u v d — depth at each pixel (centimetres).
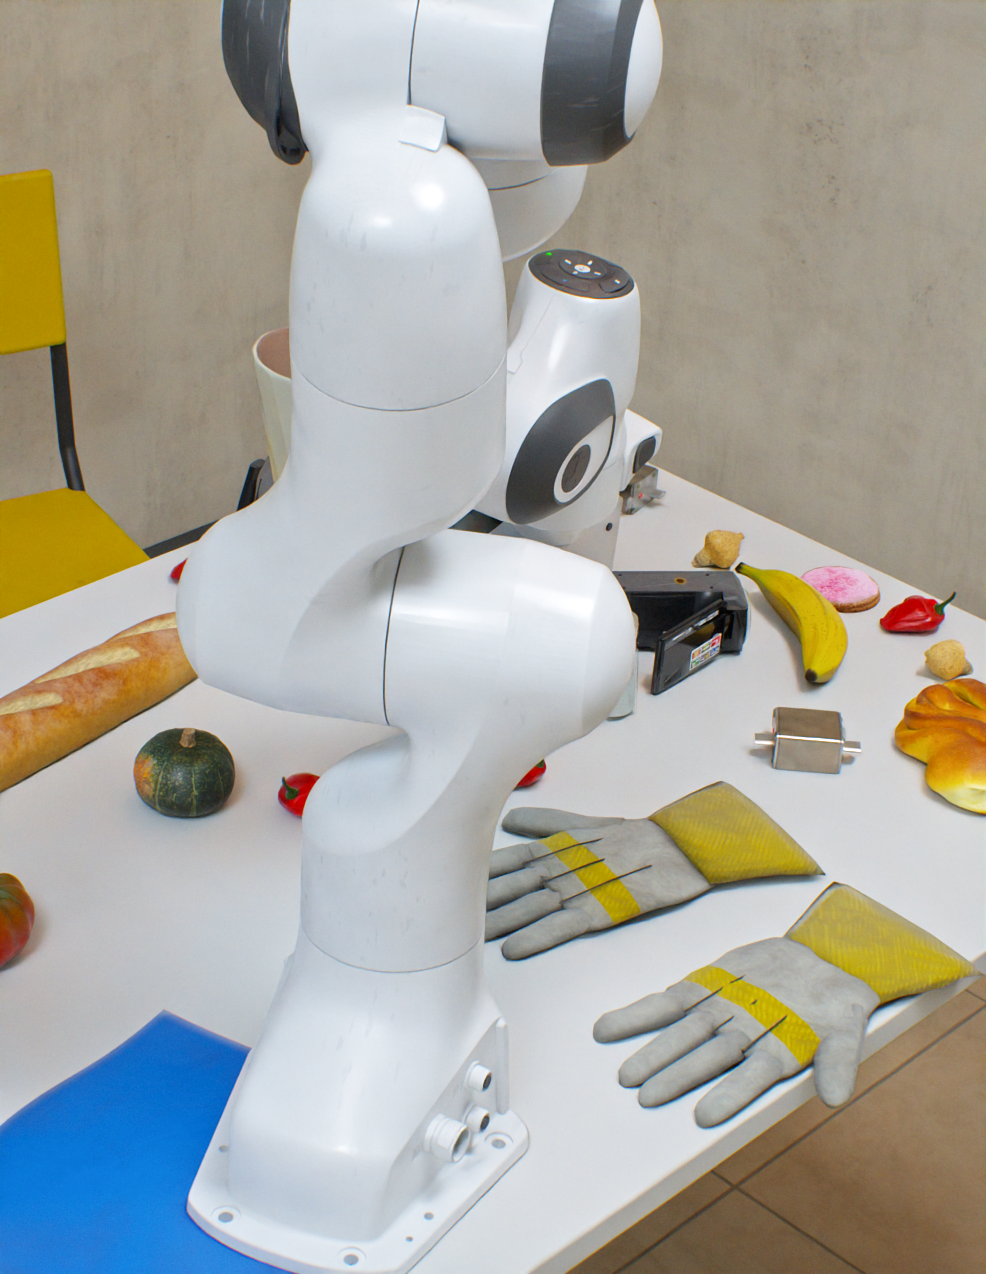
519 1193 154.4
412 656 138.5
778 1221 260.9
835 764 195.5
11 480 332.3
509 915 176.2
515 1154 156.3
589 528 177.2
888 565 310.0
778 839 185.3
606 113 122.8
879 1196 264.8
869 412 304.6
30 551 275.9
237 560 139.3
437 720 140.2
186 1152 155.8
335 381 126.3
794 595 213.0
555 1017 169.0
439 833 144.1
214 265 343.8
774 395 314.3
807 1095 166.3
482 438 130.2
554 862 181.4
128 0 316.7
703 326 319.1
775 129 301.2
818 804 192.3
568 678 138.1
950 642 208.1
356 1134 147.2
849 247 298.9
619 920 176.9
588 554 179.1
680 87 309.5
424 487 130.0
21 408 329.0
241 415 358.2
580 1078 163.8
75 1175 153.6
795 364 310.4
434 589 138.6
